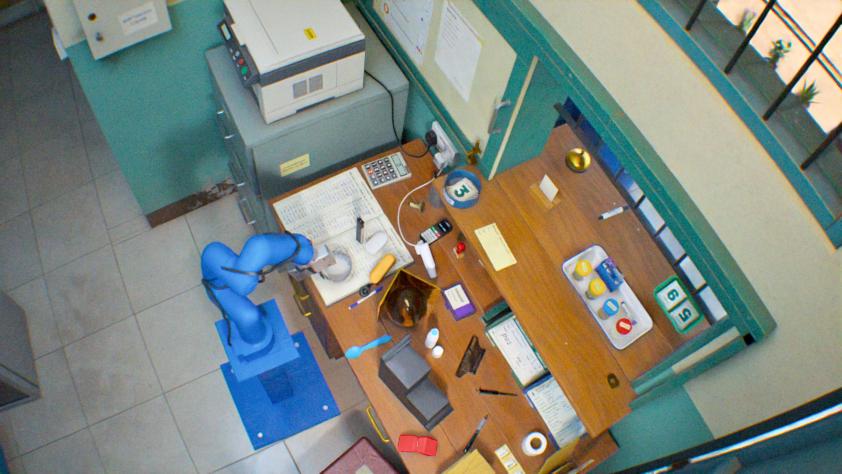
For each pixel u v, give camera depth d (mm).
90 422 2333
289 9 1852
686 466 1471
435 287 1876
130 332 2560
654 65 1129
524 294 1756
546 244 1842
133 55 1931
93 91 1947
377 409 1811
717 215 1128
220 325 1915
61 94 3138
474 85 1751
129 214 2837
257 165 2021
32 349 2438
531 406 1860
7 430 2232
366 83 2070
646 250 1874
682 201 1172
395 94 2107
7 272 2592
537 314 1730
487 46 1600
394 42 2120
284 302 2730
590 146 1677
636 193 3245
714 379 1305
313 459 2412
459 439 1794
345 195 2134
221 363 2557
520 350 1936
